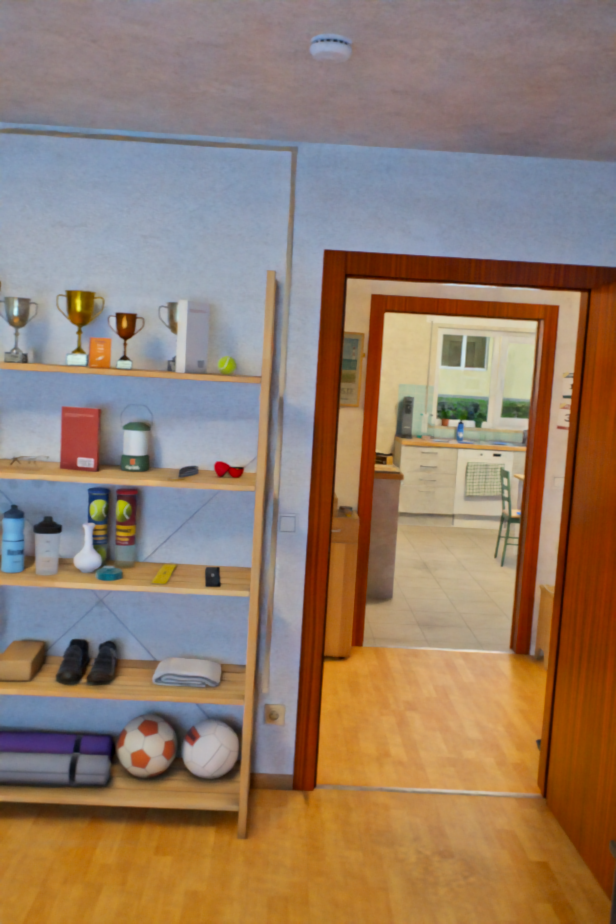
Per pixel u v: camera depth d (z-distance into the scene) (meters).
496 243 3.212
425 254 3.210
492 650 5.276
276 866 2.884
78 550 3.295
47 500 3.272
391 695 4.453
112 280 3.193
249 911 2.640
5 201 3.155
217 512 3.292
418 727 4.073
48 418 3.240
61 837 2.982
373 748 3.820
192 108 2.813
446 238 3.206
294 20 2.045
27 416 3.238
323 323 3.216
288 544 3.311
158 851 2.931
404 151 3.170
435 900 2.749
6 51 2.375
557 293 5.025
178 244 3.185
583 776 3.046
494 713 4.295
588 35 2.034
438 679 4.724
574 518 3.251
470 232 3.206
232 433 3.262
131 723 3.170
